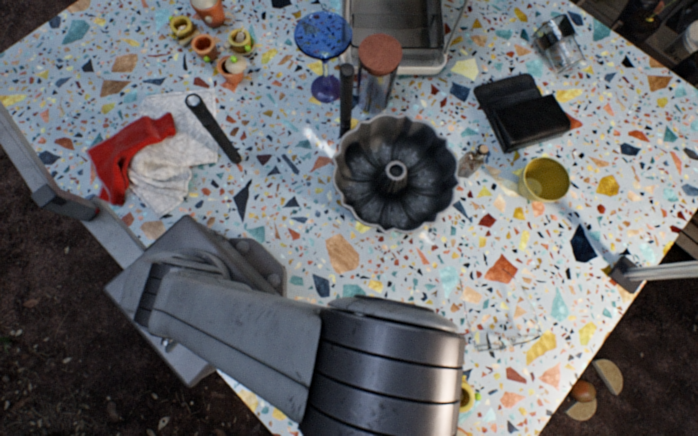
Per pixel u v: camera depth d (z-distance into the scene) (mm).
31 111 818
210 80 849
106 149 794
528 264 750
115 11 894
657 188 800
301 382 140
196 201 770
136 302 405
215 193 776
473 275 741
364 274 737
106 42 870
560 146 823
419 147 788
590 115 845
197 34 862
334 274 736
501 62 879
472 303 726
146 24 886
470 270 744
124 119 817
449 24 905
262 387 158
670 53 1204
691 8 1691
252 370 167
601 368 1383
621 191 797
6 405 1334
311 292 725
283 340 157
